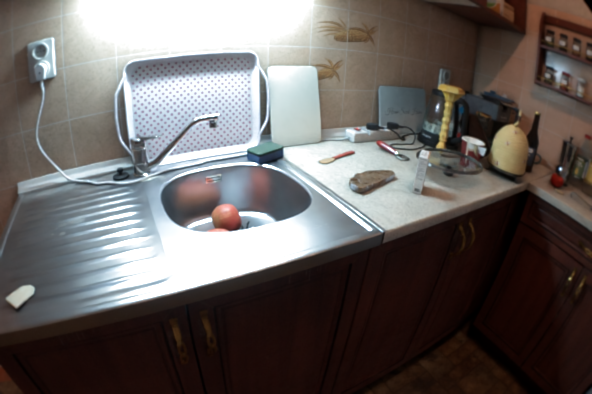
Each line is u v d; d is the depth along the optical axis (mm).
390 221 699
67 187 821
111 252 589
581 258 822
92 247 598
